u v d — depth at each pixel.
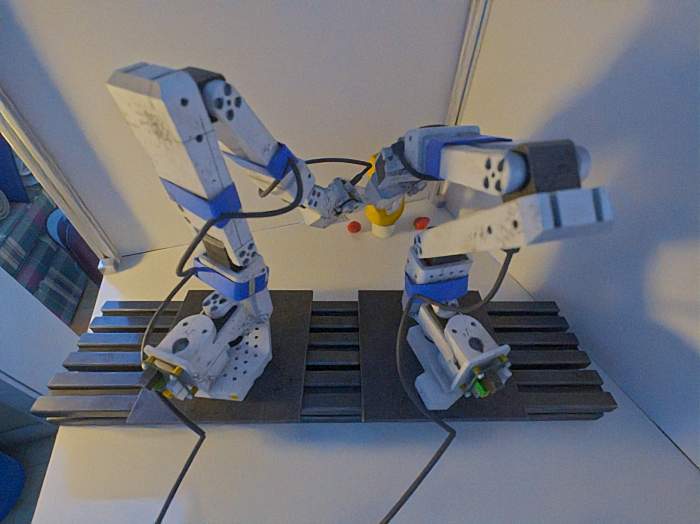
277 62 0.390
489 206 0.500
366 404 0.296
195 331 0.264
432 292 0.283
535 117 0.388
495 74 0.431
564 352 0.348
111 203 0.436
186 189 0.212
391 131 0.509
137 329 0.361
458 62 0.466
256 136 0.218
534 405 0.305
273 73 0.397
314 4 0.364
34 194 1.360
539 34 0.360
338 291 0.455
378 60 0.429
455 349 0.265
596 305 0.367
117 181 0.420
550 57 0.354
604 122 0.316
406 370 0.322
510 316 0.383
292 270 0.483
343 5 0.374
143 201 0.450
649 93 0.277
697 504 0.284
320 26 0.380
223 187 0.210
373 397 0.301
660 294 0.303
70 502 0.274
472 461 0.305
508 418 0.290
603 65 0.306
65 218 1.177
